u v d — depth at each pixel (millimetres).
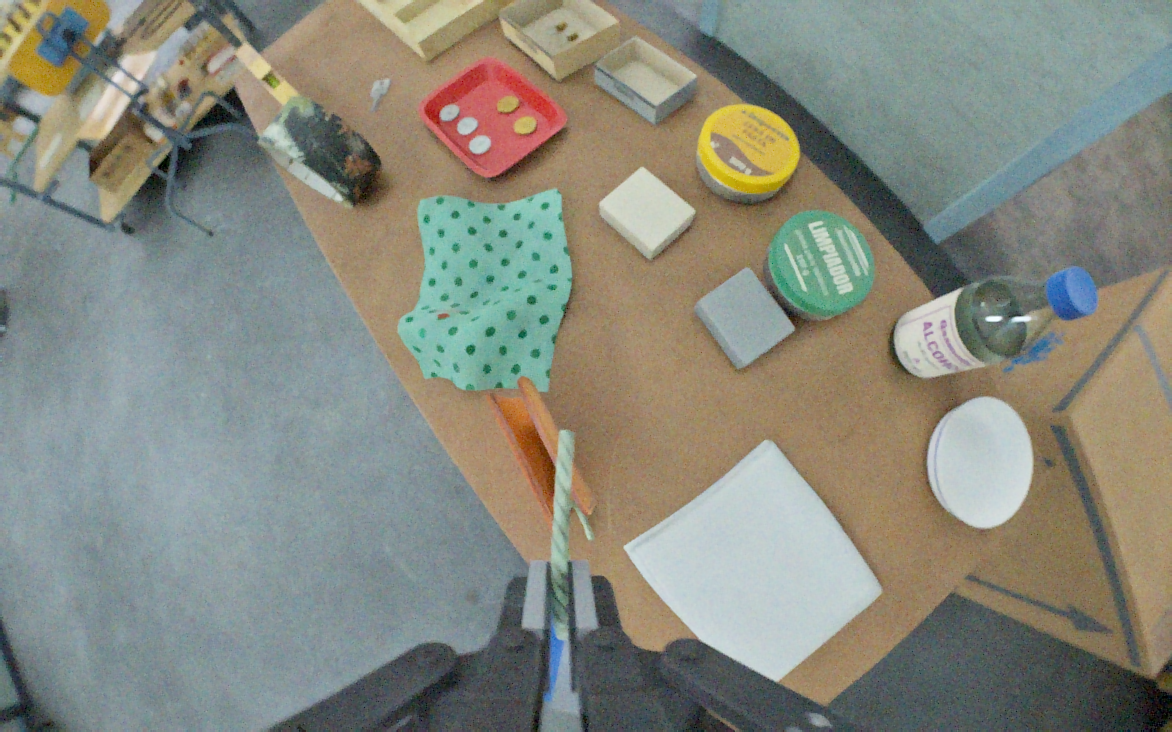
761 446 306
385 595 1135
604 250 346
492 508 330
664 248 340
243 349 1316
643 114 353
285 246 1348
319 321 1281
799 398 310
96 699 1250
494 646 81
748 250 330
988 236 1026
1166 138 912
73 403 1464
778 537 293
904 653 915
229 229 1410
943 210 962
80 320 1529
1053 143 565
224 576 1217
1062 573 509
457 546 1127
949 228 971
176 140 1184
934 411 291
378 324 365
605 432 327
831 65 960
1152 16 259
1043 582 563
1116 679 737
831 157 1130
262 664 1157
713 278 331
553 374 338
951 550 274
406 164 386
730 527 299
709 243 335
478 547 1119
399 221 377
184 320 1386
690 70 361
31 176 1939
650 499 315
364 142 320
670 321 331
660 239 318
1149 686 691
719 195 340
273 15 1619
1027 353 673
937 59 688
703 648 79
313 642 1144
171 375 1361
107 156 1252
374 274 373
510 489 330
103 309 1500
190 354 1357
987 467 271
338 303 1279
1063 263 970
